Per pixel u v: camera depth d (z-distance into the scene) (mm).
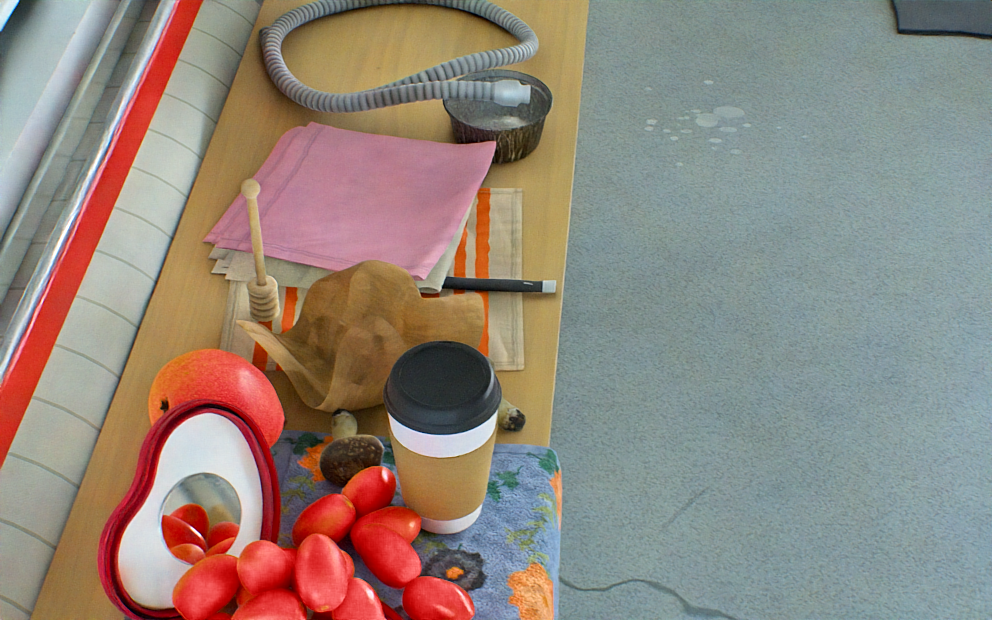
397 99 1293
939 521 2310
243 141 1328
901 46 3243
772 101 3097
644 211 2842
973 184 2903
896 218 2829
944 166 2943
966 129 3030
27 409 1064
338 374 1060
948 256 2752
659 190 2888
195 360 1018
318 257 1201
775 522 2308
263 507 955
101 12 1310
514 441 1075
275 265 1201
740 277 2710
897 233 2798
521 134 1283
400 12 1479
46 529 1012
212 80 1380
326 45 1437
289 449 1063
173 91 1345
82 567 995
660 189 2890
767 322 2626
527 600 970
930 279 2707
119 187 1173
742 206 2854
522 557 994
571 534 2290
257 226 1117
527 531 1010
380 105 1298
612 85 3137
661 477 2372
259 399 1017
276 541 952
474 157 1274
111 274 1176
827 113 3068
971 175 2923
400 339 1050
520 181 1288
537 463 1053
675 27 3295
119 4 1341
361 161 1287
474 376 956
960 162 2952
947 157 2964
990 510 2326
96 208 1124
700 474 2377
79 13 1287
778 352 2573
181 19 1312
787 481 2367
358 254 1203
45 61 1237
